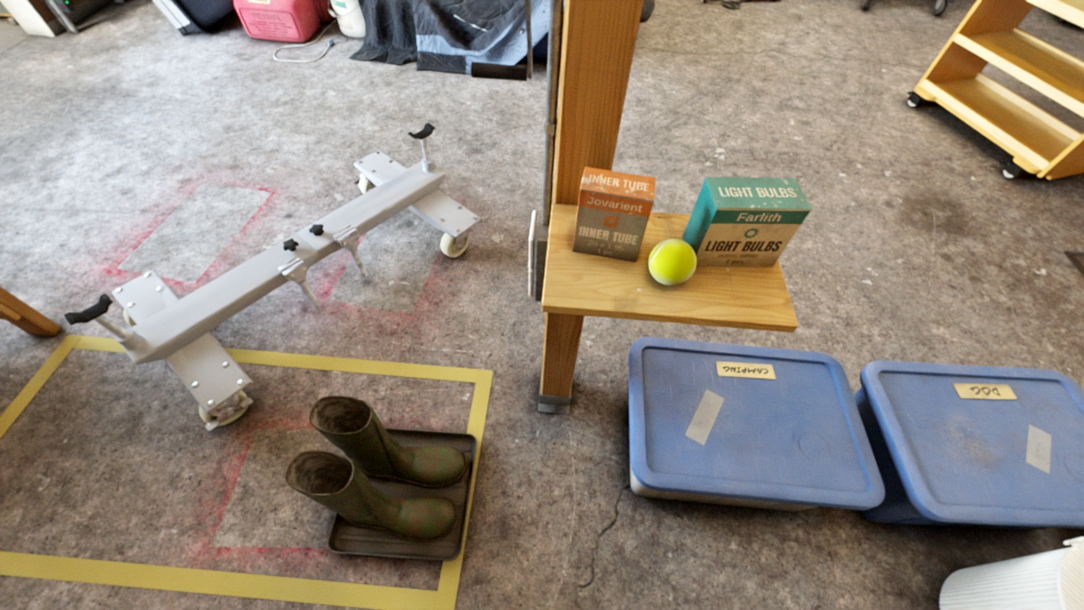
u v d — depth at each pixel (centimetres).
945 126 242.5
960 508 99.6
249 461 127.0
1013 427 112.3
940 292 173.5
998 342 160.8
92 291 158.8
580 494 125.3
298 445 130.2
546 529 119.8
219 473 124.9
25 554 111.9
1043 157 206.5
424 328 155.1
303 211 186.1
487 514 121.4
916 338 160.5
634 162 213.7
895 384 118.1
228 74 245.5
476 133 222.5
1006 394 117.4
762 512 124.3
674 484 100.3
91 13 280.9
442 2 242.3
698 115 239.5
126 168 197.5
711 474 102.7
